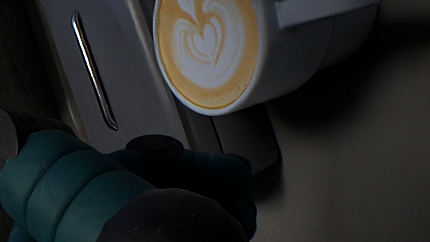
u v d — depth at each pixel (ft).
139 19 0.903
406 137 0.686
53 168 0.198
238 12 0.607
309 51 0.613
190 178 0.306
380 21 0.669
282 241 1.038
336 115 0.798
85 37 1.150
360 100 0.743
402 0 0.629
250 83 0.620
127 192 0.178
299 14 0.541
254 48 0.601
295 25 0.554
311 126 0.859
